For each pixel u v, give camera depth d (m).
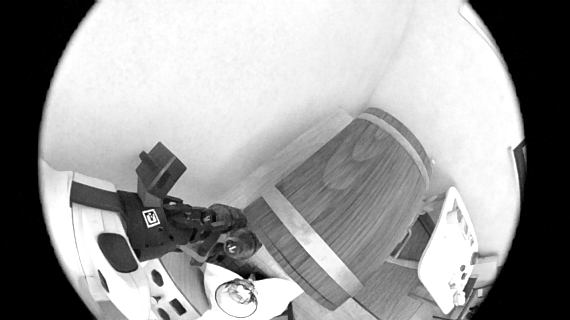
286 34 0.150
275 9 0.110
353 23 0.189
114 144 0.090
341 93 0.427
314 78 0.272
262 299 0.271
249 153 0.327
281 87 0.232
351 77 0.383
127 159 0.115
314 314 0.632
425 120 0.543
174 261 0.242
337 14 0.155
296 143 0.447
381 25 0.236
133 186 0.142
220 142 0.232
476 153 0.286
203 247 0.130
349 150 0.219
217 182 0.319
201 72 0.124
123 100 0.076
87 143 0.056
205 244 0.139
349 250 0.155
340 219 0.171
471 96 0.214
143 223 0.083
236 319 0.242
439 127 0.477
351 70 0.347
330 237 0.162
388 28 0.265
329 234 0.164
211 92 0.153
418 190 0.188
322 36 0.185
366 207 0.174
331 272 0.144
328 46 0.214
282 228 0.174
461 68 0.197
